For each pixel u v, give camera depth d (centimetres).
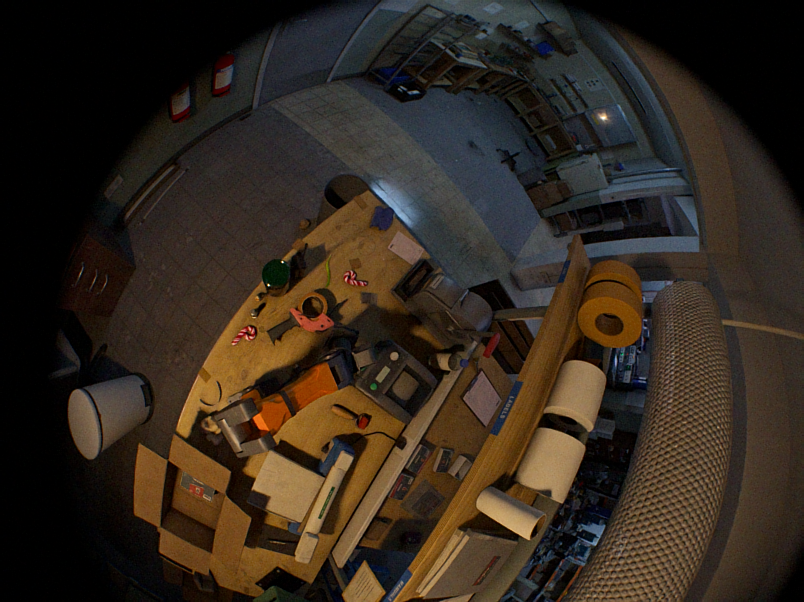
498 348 170.3
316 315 69.2
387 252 81.4
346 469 69.6
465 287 222.9
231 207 79.9
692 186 56.8
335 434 78.7
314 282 66.5
